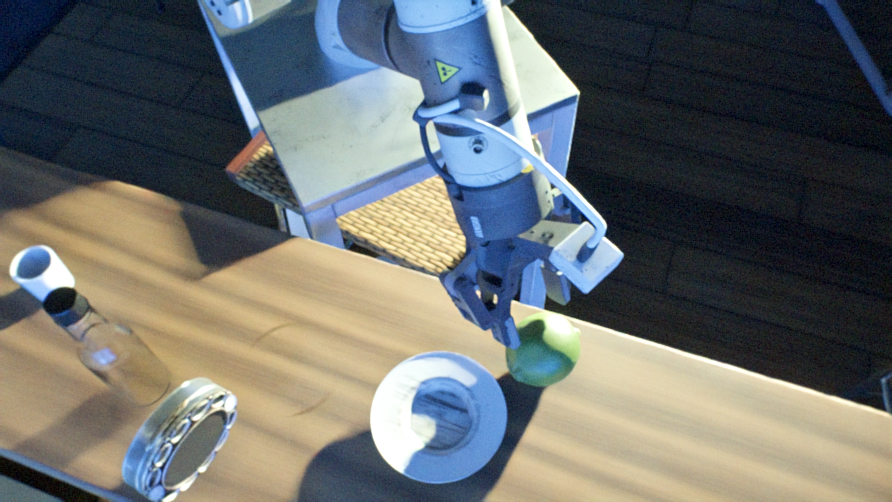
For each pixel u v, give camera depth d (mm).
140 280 736
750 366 1726
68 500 1612
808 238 1911
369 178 767
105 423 656
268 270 737
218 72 2320
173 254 751
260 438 644
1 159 829
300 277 731
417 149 785
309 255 745
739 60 2269
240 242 757
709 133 2115
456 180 509
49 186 805
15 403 669
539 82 832
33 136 2199
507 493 611
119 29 2446
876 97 2167
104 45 2406
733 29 2344
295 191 761
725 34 2333
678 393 653
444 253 1007
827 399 645
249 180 1090
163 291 728
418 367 659
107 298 726
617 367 668
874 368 1713
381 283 724
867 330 1765
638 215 1969
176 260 747
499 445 633
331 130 804
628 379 661
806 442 625
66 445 646
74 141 2183
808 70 2236
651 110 2170
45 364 689
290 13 911
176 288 729
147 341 699
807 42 2301
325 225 793
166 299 723
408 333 694
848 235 1912
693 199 1991
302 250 749
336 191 758
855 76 2215
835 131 2102
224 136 2173
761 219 1948
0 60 2371
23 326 712
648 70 2259
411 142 791
